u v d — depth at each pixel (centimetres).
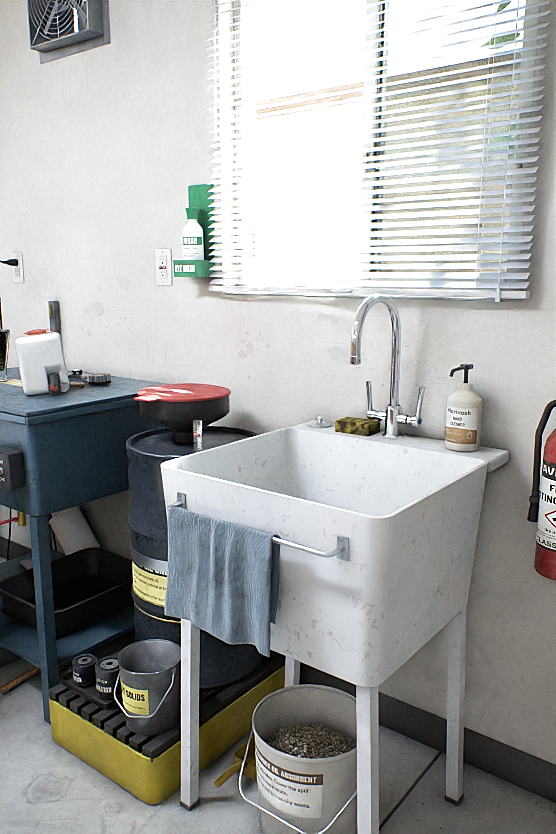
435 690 186.8
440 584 143.0
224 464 166.8
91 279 246.4
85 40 228.1
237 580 132.4
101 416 199.2
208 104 201.6
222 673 190.4
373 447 171.8
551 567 149.3
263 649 131.4
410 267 167.7
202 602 139.5
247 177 194.7
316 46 173.0
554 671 165.6
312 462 183.6
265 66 183.6
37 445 183.7
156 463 178.1
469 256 159.2
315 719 171.2
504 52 147.4
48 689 197.0
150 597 187.6
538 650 167.2
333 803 148.6
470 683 179.9
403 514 122.3
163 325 227.9
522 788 175.4
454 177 157.8
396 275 170.7
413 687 190.9
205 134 204.1
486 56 149.4
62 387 205.8
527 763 173.4
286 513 129.5
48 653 195.2
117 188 230.6
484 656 176.2
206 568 137.7
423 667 187.9
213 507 141.3
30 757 186.1
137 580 191.3
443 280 173.8
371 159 169.3
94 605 219.1
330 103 174.4
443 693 185.4
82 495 197.4
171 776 171.6
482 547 171.7
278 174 188.0
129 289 235.1
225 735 186.9
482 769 181.5
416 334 173.2
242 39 187.0
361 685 127.7
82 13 223.0
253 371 207.6
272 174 189.6
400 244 167.7
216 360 216.0
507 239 153.0
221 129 197.2
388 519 118.5
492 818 165.7
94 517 268.4
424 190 161.9
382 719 198.7
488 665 175.9
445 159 158.0
